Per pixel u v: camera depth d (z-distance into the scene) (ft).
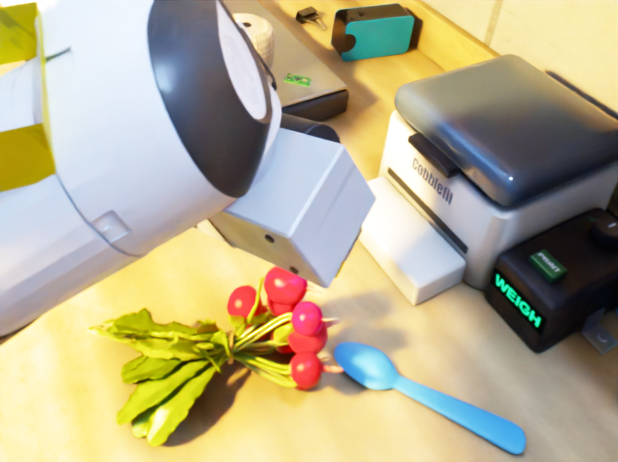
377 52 3.384
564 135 2.263
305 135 1.411
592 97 2.789
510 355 2.087
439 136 2.254
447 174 2.167
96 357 1.931
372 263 2.300
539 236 2.235
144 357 1.926
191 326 2.033
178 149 0.829
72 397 1.839
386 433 1.849
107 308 2.056
